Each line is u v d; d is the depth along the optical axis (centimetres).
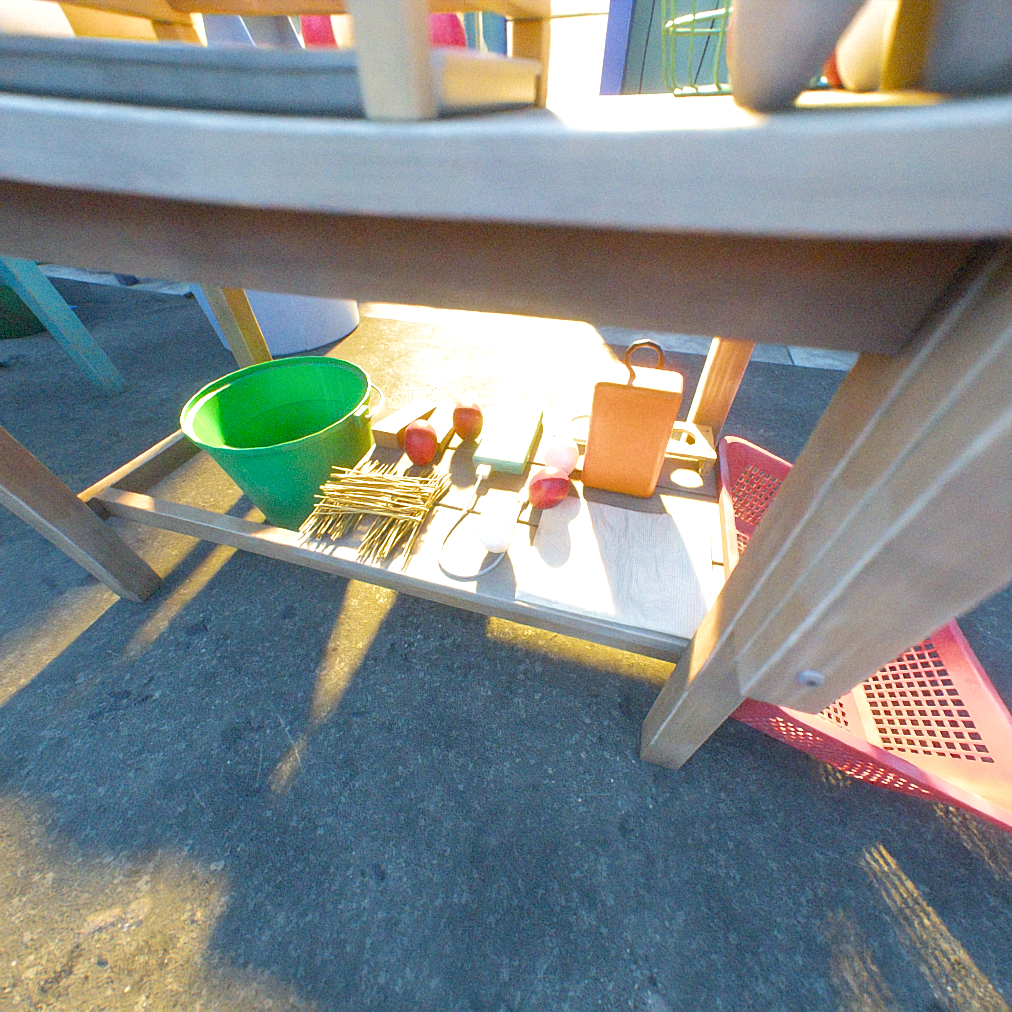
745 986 37.4
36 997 38.1
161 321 144.4
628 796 46.4
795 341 17.0
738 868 42.4
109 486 58.1
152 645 59.6
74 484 84.3
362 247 19.4
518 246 17.5
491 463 55.5
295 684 55.4
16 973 39.0
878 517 15.7
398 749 49.8
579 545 46.8
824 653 20.1
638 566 44.7
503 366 118.5
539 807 45.7
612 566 44.7
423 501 50.9
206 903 41.1
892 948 39.2
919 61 14.6
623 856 42.9
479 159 12.9
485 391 108.8
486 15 231.6
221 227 20.8
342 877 42.0
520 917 39.9
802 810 45.7
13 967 39.3
